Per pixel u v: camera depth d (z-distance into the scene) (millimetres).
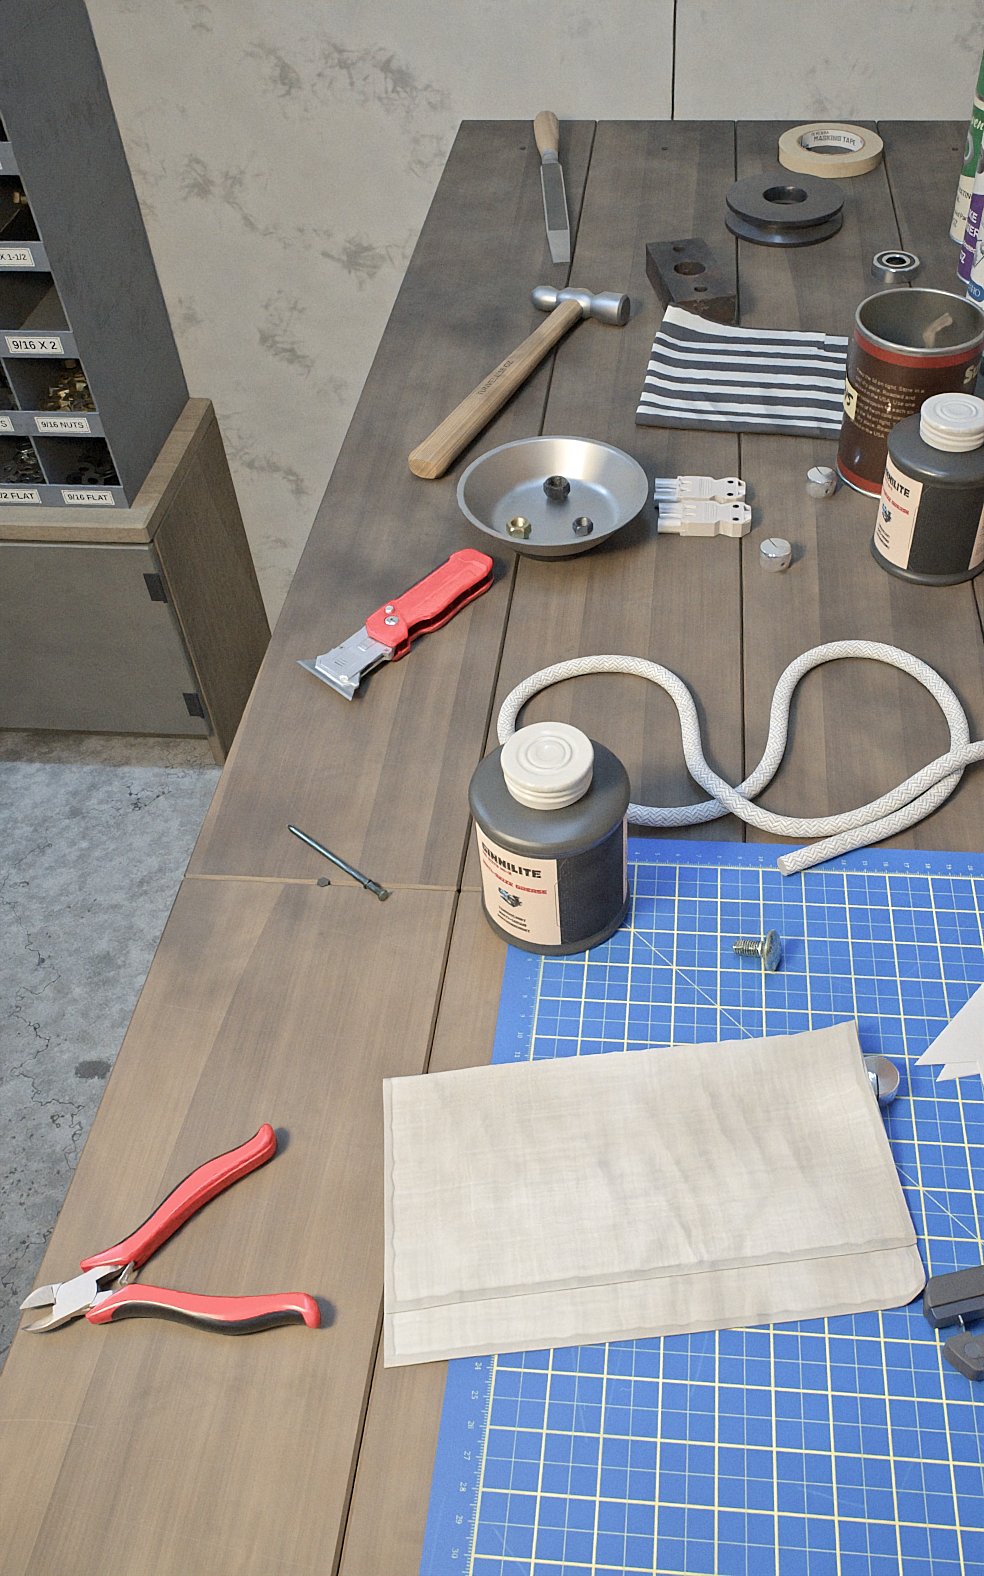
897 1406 590
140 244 1831
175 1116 704
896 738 887
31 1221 1630
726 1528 558
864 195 1492
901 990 744
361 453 1150
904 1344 609
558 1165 673
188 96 1714
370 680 943
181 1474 581
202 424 2002
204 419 2009
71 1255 652
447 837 837
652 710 913
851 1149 672
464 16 1619
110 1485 579
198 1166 683
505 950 774
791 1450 579
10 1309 1555
